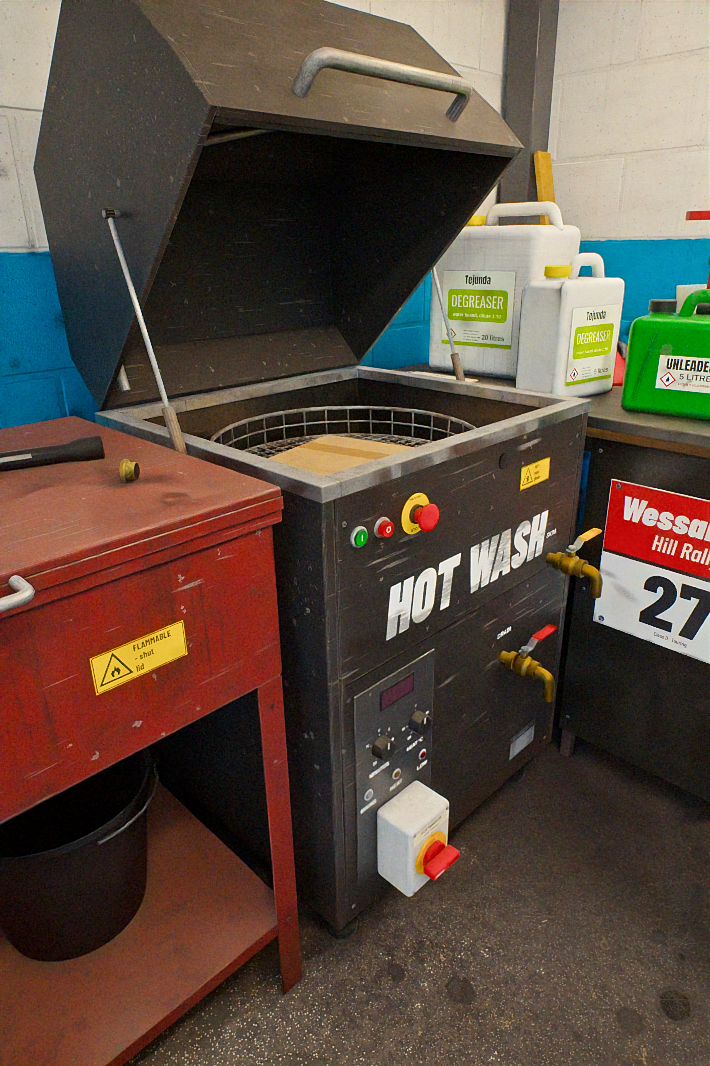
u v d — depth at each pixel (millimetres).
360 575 939
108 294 1090
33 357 1350
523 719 1431
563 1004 1117
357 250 1542
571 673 1557
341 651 953
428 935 1231
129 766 1145
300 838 1142
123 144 943
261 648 885
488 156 1259
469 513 1087
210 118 813
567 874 1345
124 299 1059
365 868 1142
